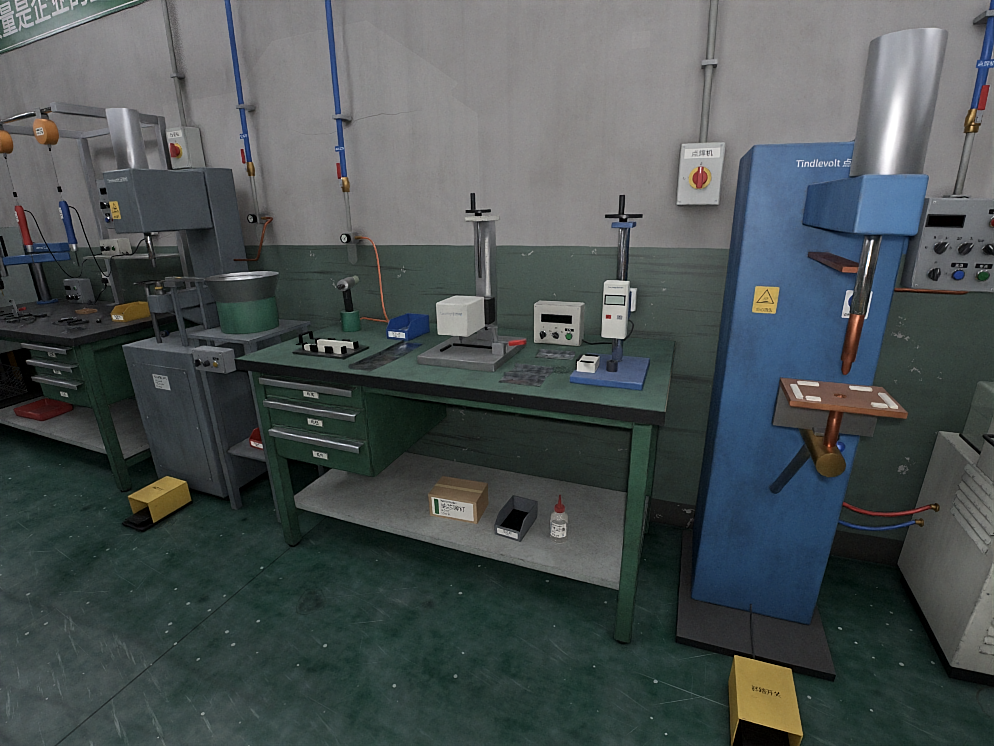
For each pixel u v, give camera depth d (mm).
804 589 1520
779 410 1081
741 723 1251
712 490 1536
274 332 2036
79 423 2829
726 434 1466
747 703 1217
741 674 1298
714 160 1571
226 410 2308
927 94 739
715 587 1636
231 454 2359
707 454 1712
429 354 1655
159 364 2209
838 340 1277
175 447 2359
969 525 1348
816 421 1058
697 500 1955
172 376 2195
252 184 2338
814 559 1479
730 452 1478
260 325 2046
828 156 1163
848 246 1205
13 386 3655
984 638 1281
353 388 1625
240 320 2004
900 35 727
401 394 1579
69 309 2872
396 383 1520
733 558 1579
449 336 2002
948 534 1449
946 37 721
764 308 1321
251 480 2515
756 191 1245
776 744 1191
